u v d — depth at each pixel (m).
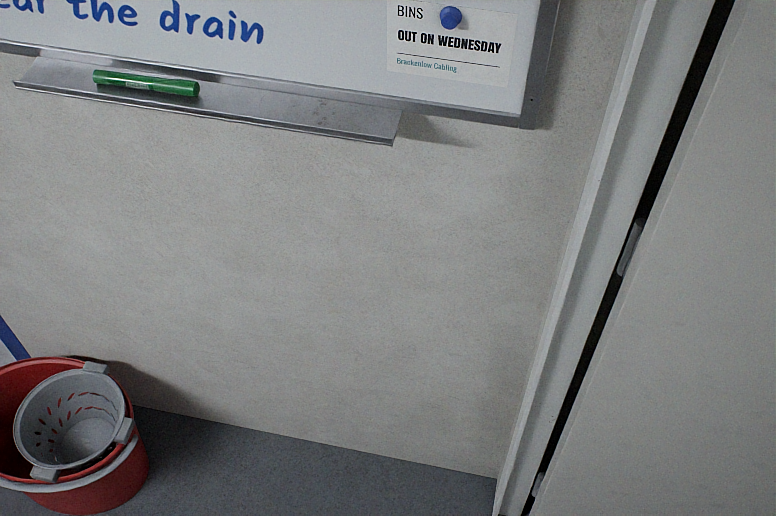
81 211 1.342
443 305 1.335
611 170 0.900
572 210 1.079
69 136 1.189
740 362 1.032
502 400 1.554
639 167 0.887
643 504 1.447
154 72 1.014
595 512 1.523
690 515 1.442
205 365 1.711
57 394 1.716
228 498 1.836
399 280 1.304
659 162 0.984
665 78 0.787
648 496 1.416
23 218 1.398
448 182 1.093
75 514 1.808
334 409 1.749
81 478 1.614
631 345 1.054
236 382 1.746
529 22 0.845
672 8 0.726
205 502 1.831
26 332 1.771
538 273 1.211
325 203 1.186
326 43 0.925
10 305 1.681
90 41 1.002
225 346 1.621
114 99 0.980
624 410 1.193
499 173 1.059
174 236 1.342
